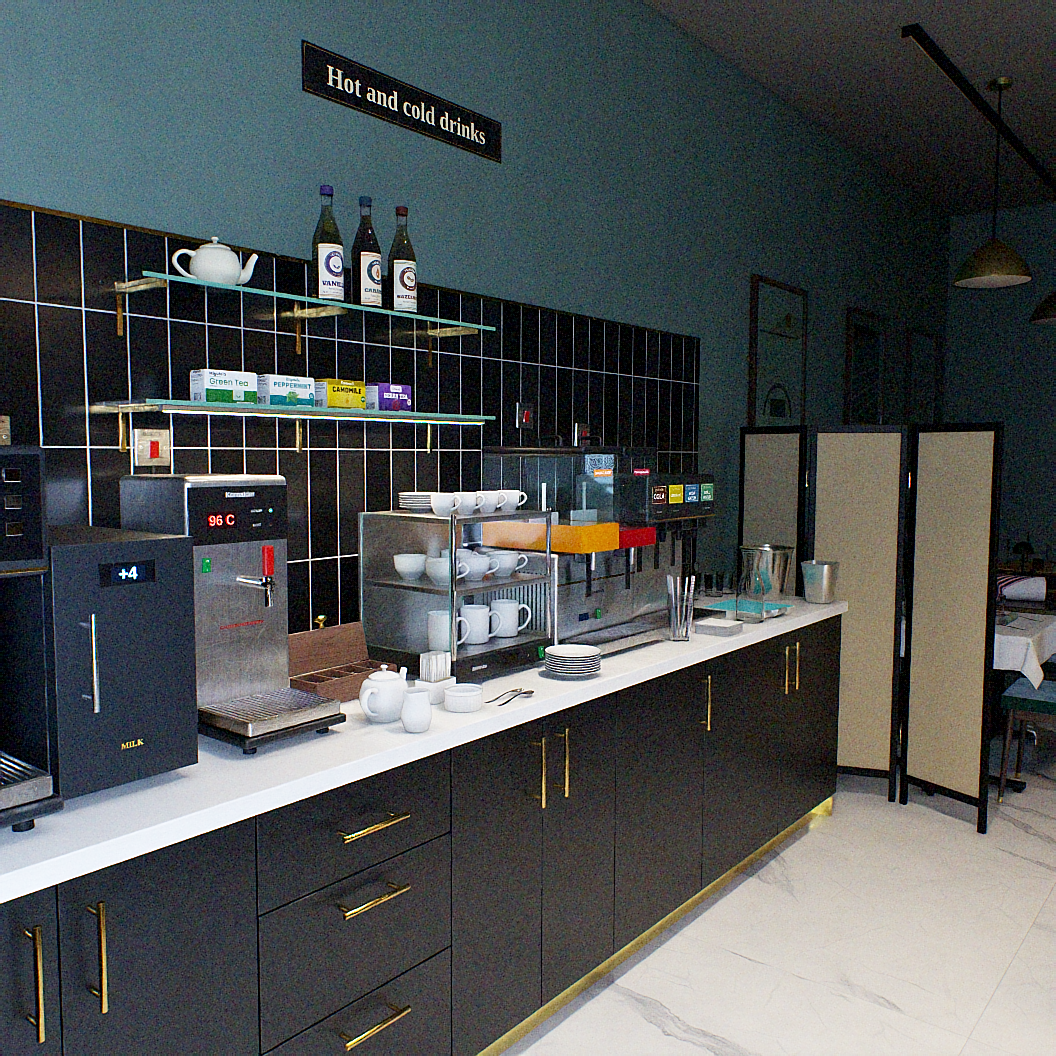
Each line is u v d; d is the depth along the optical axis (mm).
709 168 4170
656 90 3804
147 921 1524
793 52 4155
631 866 2675
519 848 2271
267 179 2411
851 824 3829
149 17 2147
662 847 2807
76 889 1430
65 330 2032
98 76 2064
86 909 1441
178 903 1566
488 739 2160
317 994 1807
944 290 6974
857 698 4101
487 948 2197
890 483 3994
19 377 1964
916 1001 2590
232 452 2367
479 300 3045
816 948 2866
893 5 3717
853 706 4109
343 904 1846
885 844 3634
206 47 2260
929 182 6125
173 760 1688
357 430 2678
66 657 1529
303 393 2348
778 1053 2363
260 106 2384
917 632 3962
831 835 3718
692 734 2914
